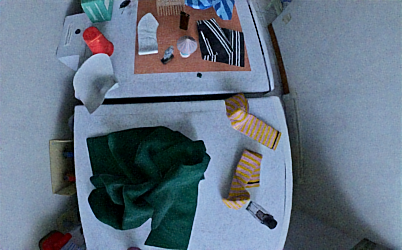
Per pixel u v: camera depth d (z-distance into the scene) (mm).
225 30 533
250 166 413
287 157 445
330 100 930
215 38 506
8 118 295
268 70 515
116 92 478
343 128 798
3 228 190
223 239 380
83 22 547
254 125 456
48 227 344
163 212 353
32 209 308
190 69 501
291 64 1382
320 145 1007
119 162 377
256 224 392
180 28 530
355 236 472
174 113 464
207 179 425
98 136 436
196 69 502
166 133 434
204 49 501
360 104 664
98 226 375
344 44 757
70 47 521
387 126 461
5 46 282
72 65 598
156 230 379
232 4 563
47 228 337
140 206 331
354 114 710
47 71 472
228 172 431
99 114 455
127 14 542
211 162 437
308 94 1175
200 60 509
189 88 490
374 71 551
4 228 192
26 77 370
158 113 463
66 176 487
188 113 466
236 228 389
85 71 461
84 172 414
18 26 319
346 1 658
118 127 448
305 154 1178
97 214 340
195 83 494
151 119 458
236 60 513
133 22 535
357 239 440
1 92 276
